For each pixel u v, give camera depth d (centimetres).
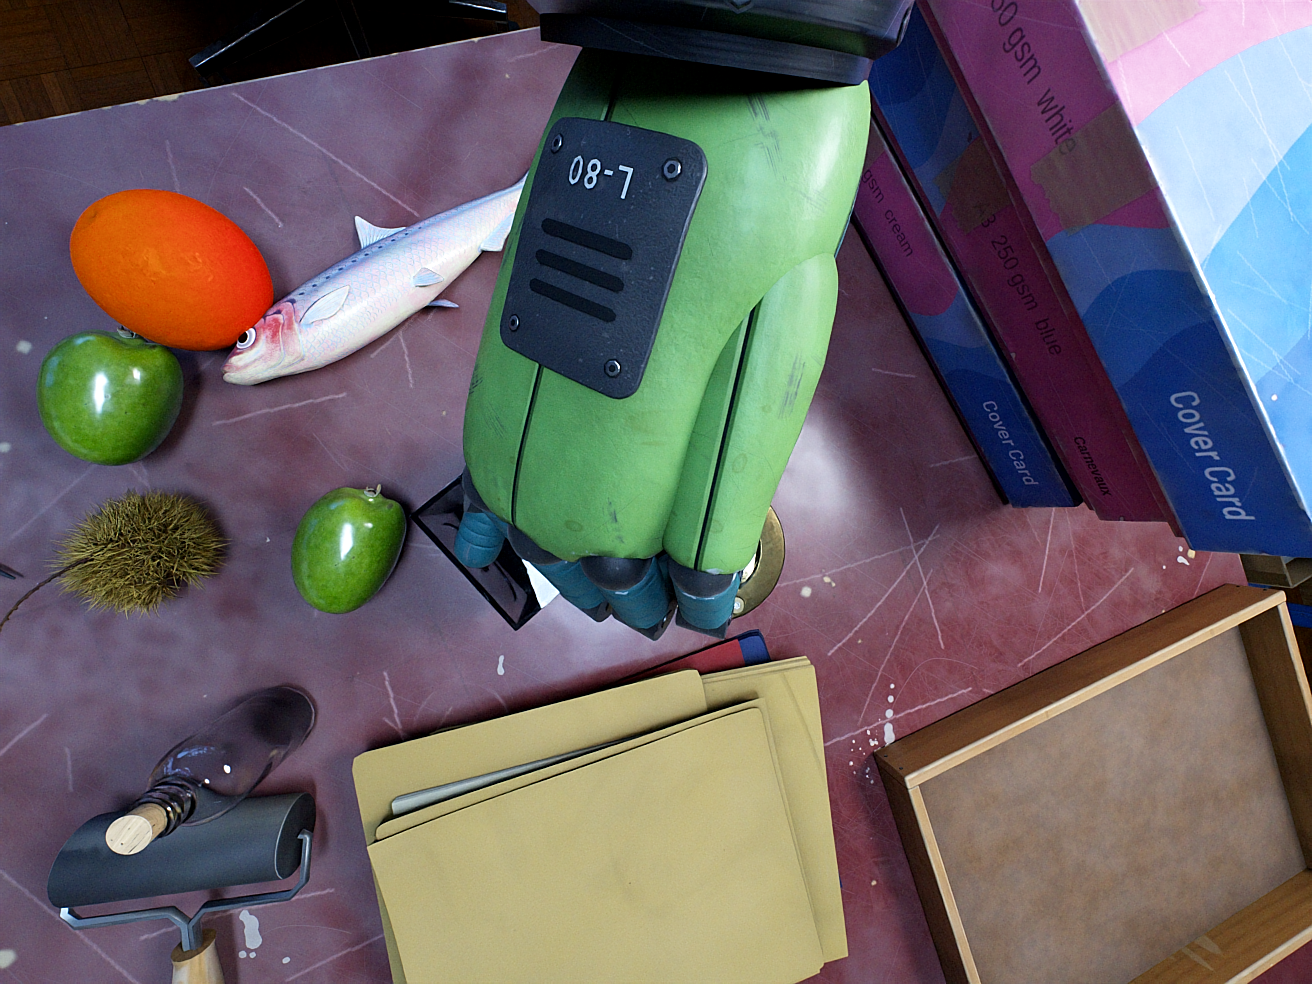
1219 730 40.2
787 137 6.9
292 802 26.4
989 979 35.9
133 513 24.8
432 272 27.3
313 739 28.8
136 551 24.5
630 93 7.3
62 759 26.6
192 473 27.9
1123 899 38.2
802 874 30.6
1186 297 20.3
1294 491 20.5
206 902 25.5
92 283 21.9
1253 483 21.6
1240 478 21.9
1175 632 37.2
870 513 35.6
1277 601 37.8
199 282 22.9
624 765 28.7
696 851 29.5
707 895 29.6
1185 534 25.1
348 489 26.6
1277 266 20.4
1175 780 39.3
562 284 8.3
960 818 35.7
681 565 9.7
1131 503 28.8
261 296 25.7
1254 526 22.4
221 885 24.7
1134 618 39.6
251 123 28.8
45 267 26.8
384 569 26.8
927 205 30.0
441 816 26.9
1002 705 35.5
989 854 36.1
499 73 31.4
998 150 24.0
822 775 32.2
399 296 27.4
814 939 30.4
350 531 25.2
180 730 27.6
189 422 27.9
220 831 24.9
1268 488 21.2
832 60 6.4
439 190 30.6
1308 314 20.6
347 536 25.1
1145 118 19.2
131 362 24.2
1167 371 22.2
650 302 7.7
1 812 26.0
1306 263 20.7
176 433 27.8
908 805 32.6
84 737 26.7
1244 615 37.2
